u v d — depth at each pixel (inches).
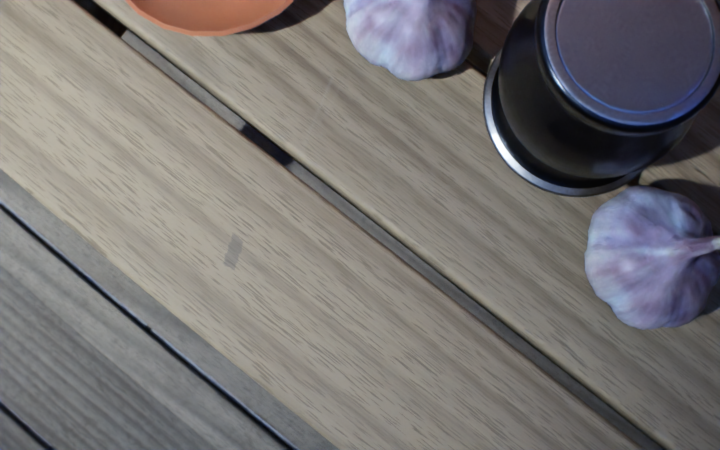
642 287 13.45
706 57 11.75
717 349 14.78
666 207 13.68
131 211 15.20
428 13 13.94
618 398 14.70
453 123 15.32
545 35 11.78
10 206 33.27
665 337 14.82
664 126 11.64
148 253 15.11
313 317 14.93
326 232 15.11
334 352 14.86
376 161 15.26
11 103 15.48
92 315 32.69
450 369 14.80
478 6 15.59
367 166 15.25
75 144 15.36
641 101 11.68
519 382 14.75
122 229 15.16
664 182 15.15
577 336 14.84
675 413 14.65
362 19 14.15
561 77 11.70
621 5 11.86
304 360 14.85
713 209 15.08
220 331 14.92
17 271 32.94
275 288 15.00
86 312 32.71
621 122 11.62
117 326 32.63
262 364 14.85
